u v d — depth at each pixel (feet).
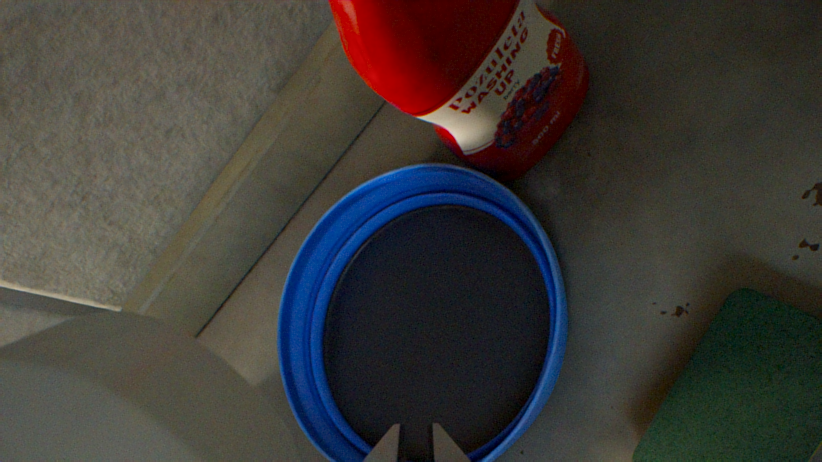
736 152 1.202
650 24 1.270
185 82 1.366
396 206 1.475
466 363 1.423
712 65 1.220
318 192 1.621
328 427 1.545
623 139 1.292
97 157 1.387
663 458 1.158
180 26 1.276
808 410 1.058
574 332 1.335
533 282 1.364
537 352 1.359
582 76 1.273
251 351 1.716
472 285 1.418
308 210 1.635
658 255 1.263
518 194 1.389
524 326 1.370
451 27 0.984
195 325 1.758
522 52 1.123
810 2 1.150
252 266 1.715
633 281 1.283
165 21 1.255
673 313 1.250
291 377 1.552
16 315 1.581
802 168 1.155
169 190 1.542
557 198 1.351
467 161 1.295
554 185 1.354
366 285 1.542
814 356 1.055
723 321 1.115
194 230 1.537
